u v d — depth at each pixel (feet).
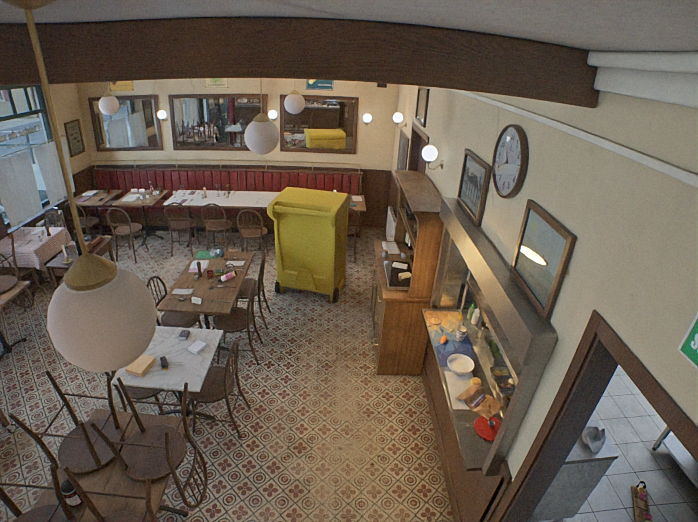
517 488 5.823
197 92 20.007
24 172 15.827
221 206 19.142
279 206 14.653
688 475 9.088
